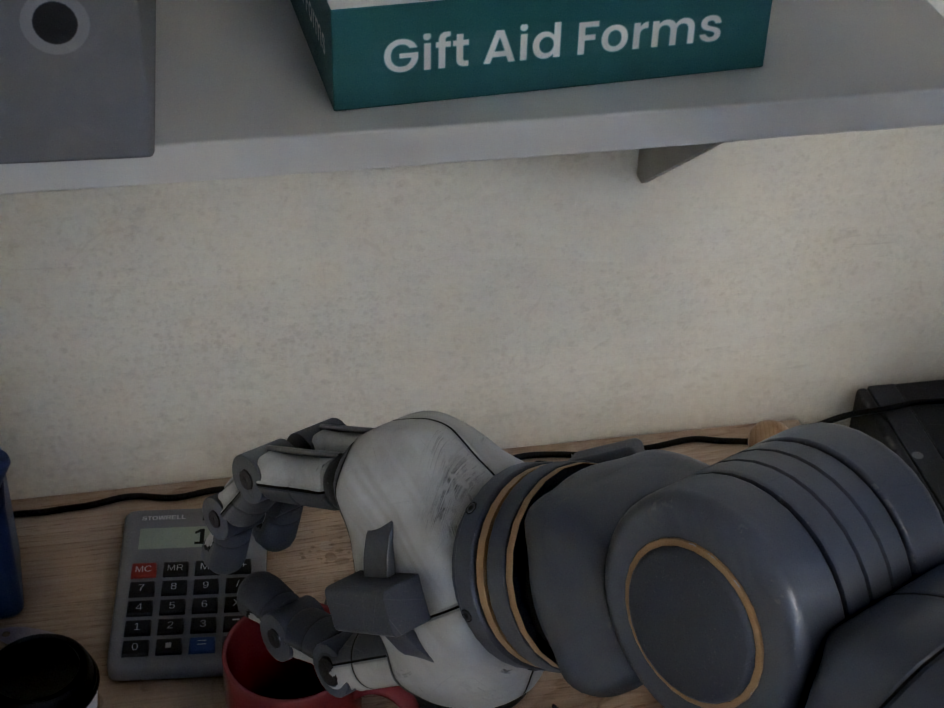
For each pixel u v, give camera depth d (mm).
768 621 371
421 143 824
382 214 1126
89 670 930
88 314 1129
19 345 1134
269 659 1009
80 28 743
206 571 1120
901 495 399
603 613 420
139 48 753
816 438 411
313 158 817
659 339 1235
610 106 841
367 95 829
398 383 1213
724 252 1198
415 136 821
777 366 1272
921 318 1270
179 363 1167
